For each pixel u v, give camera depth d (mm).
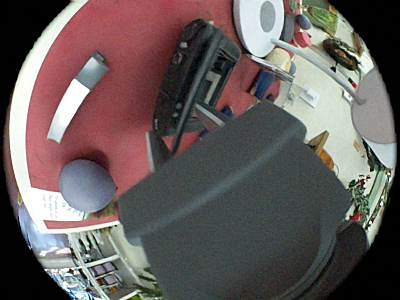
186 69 96
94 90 76
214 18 91
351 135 240
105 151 127
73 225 129
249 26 108
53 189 77
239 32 117
